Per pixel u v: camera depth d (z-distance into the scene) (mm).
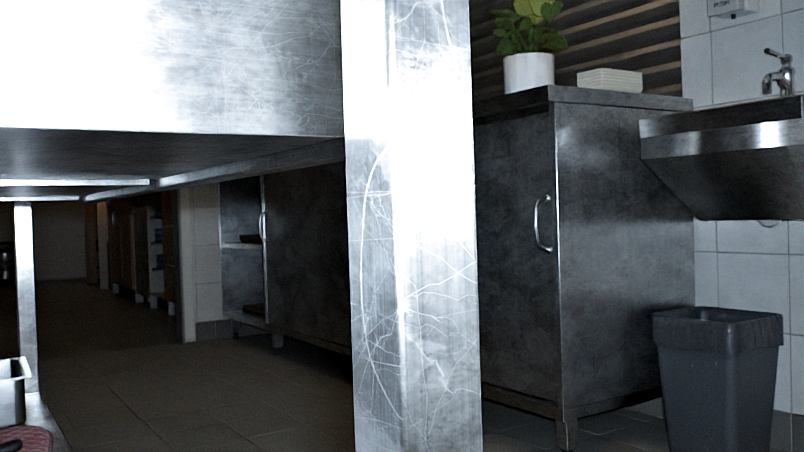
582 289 1801
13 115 276
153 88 304
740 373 1690
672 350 1813
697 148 1626
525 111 1841
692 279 2036
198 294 3836
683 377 1793
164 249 4882
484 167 2031
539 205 1851
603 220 1843
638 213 1915
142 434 2175
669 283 1982
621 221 1879
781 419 1850
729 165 1594
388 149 276
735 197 1663
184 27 311
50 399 2641
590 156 1819
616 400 1866
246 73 326
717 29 1968
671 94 2240
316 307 2925
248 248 3568
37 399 1680
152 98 304
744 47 1903
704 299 2033
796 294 1809
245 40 326
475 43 3077
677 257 2001
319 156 429
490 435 2065
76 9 288
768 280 1870
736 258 1945
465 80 292
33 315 1749
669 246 1983
